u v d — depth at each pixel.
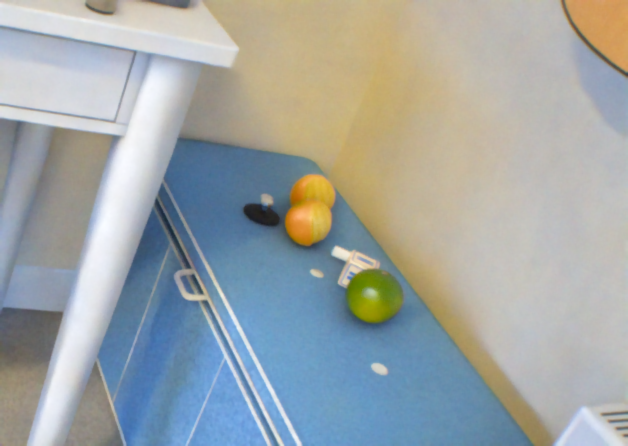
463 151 1.452
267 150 1.730
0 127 1.586
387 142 1.632
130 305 1.568
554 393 1.248
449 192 1.473
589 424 0.888
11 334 1.739
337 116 1.721
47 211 1.702
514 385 1.314
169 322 1.415
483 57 1.429
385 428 1.115
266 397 1.133
